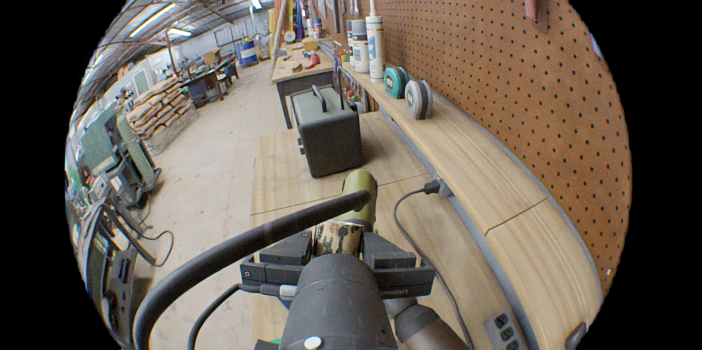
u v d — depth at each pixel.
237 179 2.314
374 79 0.668
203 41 9.389
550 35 0.153
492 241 0.249
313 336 0.073
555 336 0.114
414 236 0.578
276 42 4.210
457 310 0.402
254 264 0.156
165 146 3.354
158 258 1.552
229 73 6.661
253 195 0.753
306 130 0.649
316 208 0.057
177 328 1.062
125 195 2.046
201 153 2.869
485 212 0.278
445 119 0.471
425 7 0.420
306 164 0.849
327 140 0.692
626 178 0.072
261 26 9.915
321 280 0.119
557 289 0.162
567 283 0.160
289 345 0.072
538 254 0.209
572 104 0.168
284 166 0.855
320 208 0.057
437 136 0.422
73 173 1.220
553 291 0.163
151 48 6.780
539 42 0.182
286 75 1.864
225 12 7.682
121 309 0.781
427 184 0.605
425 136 0.425
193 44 9.244
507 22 0.224
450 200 0.645
